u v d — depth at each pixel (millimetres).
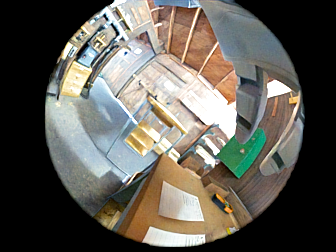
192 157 2244
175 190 160
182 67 2271
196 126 2245
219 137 2208
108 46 803
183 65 2257
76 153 341
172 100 2280
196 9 456
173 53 2234
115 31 642
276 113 298
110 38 714
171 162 292
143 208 66
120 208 222
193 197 166
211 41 1135
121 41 1003
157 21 1193
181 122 2265
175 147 2269
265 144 306
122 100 2440
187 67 2263
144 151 1502
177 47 1907
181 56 2146
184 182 222
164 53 2289
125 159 1010
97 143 752
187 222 62
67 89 386
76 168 229
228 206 132
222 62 1409
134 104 2414
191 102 2255
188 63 2218
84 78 659
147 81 2399
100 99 1481
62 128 249
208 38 1110
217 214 101
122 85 2313
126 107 2429
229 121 2194
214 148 1930
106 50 899
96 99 1320
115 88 2381
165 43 2006
